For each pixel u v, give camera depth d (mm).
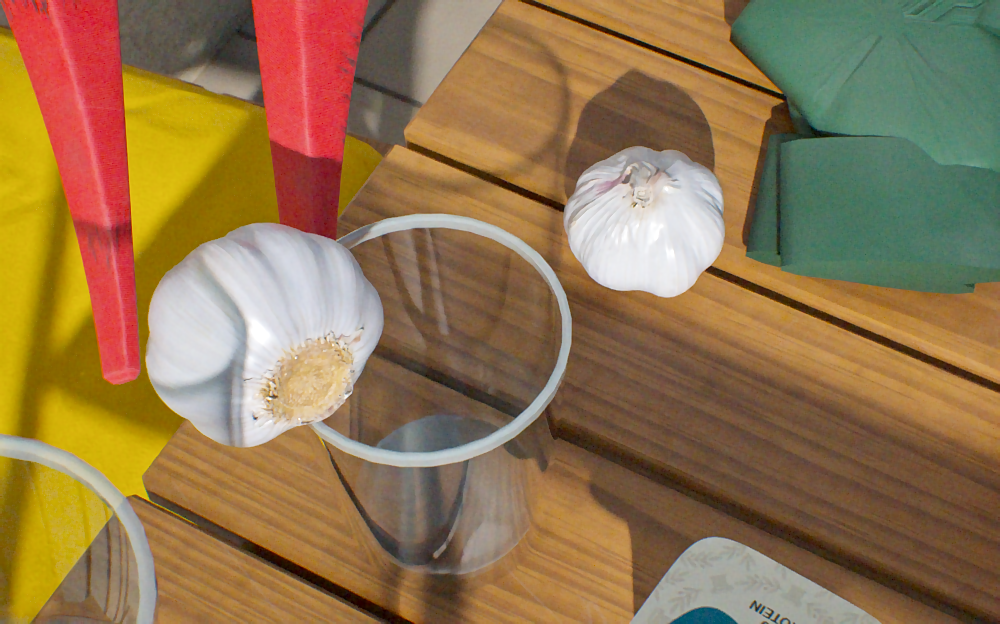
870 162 630
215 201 968
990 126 636
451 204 656
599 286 634
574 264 640
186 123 1000
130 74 1029
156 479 600
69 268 947
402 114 1630
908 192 622
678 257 603
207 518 595
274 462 601
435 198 658
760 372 612
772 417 602
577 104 679
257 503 593
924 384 607
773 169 647
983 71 650
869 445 595
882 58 653
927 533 577
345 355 418
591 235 608
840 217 619
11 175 981
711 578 516
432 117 679
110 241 415
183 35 1620
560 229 648
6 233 961
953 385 606
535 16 704
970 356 612
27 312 934
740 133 668
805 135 653
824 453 594
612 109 677
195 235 959
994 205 621
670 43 695
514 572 576
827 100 647
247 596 575
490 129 675
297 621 570
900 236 612
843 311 625
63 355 918
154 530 590
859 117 641
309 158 461
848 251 611
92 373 912
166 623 571
